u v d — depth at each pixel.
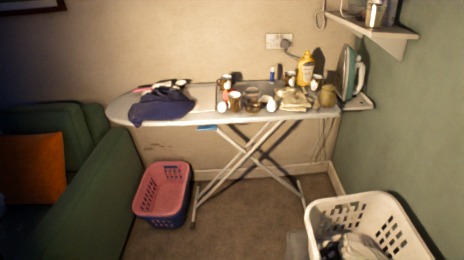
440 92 0.658
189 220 1.394
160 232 1.298
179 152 1.558
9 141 0.898
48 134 0.944
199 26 1.130
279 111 0.978
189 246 1.231
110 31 1.081
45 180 0.897
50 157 0.917
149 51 1.167
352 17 0.956
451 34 0.594
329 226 0.893
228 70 1.274
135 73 1.222
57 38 1.055
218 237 1.296
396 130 0.912
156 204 1.454
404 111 0.855
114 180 1.114
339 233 0.928
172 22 1.103
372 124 1.114
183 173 1.593
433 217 0.677
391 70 0.930
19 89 1.178
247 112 0.969
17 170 0.871
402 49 0.821
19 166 0.873
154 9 1.057
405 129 0.850
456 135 0.597
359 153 1.263
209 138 1.514
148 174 1.469
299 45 1.236
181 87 1.164
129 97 1.096
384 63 0.980
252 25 1.156
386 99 0.982
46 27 1.017
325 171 1.784
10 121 0.964
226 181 1.708
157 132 1.451
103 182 1.011
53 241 0.685
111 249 0.979
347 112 1.415
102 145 1.150
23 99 1.217
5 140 0.900
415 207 0.772
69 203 0.808
